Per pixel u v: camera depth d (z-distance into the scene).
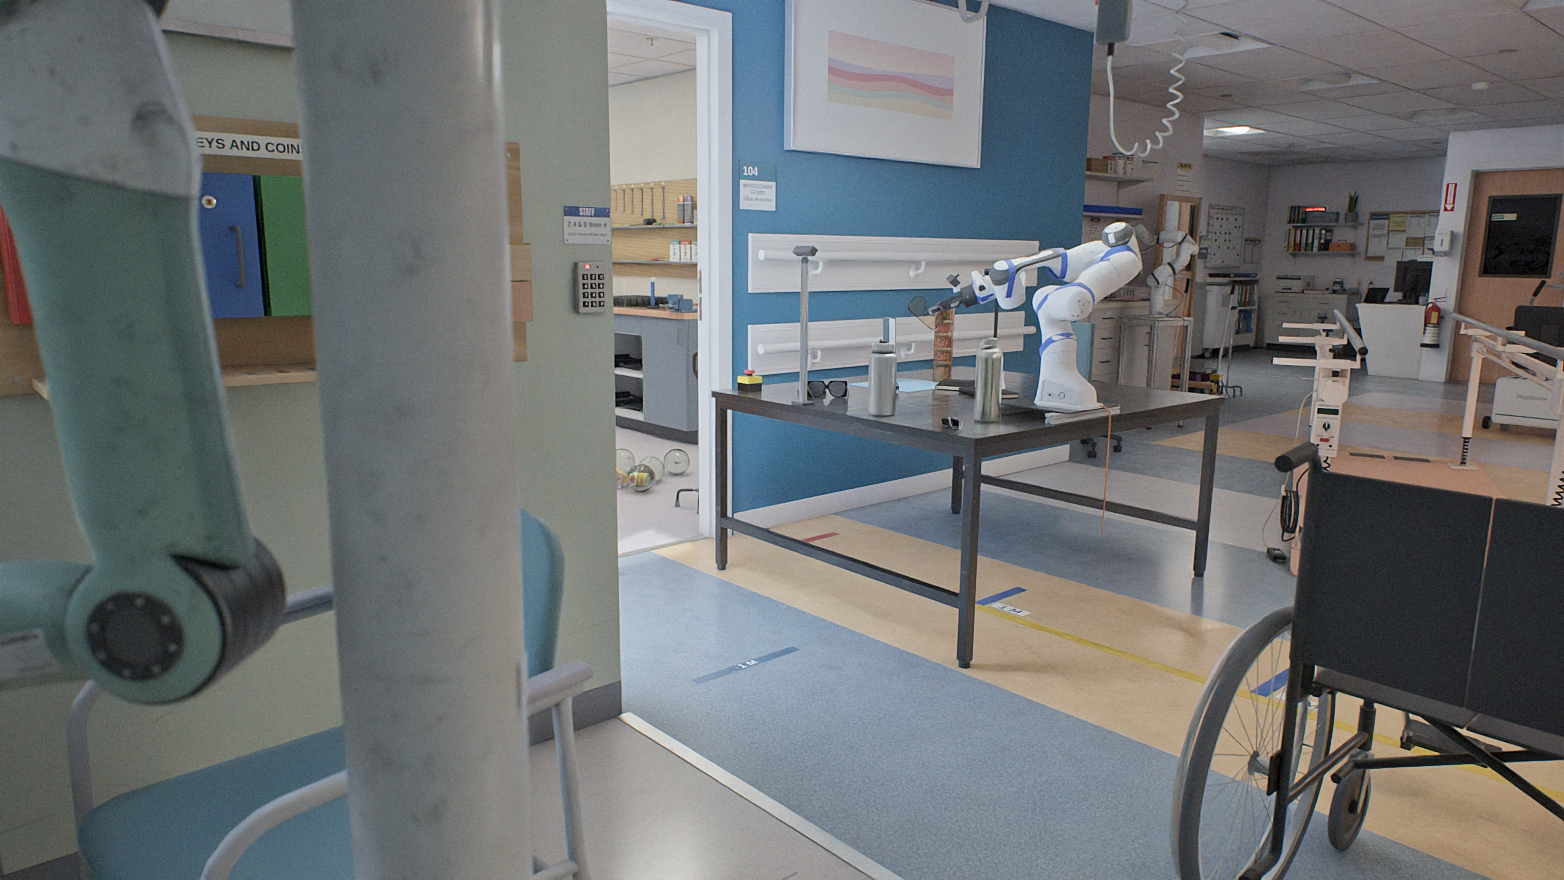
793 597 3.699
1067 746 2.593
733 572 3.982
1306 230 13.517
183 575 0.620
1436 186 12.582
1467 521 1.593
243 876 1.274
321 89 0.578
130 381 0.600
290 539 2.111
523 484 2.454
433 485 0.619
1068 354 3.306
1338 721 2.746
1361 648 1.732
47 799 1.887
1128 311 7.753
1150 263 8.916
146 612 0.615
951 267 5.216
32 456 1.799
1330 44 6.081
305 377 1.887
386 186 0.582
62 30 0.560
